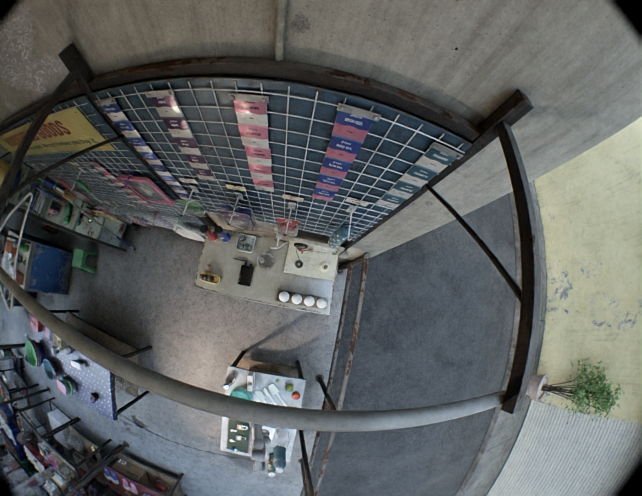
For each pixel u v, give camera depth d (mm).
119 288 1906
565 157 268
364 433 1962
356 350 2164
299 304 1298
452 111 323
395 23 191
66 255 1677
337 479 1765
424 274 2442
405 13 169
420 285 2408
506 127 253
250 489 1583
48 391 1220
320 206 810
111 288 1884
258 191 763
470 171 478
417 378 2177
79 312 1718
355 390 2069
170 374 1822
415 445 1974
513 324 2516
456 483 1823
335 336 2165
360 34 224
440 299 2411
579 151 225
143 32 185
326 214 876
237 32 232
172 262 2075
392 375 2152
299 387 1506
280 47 254
